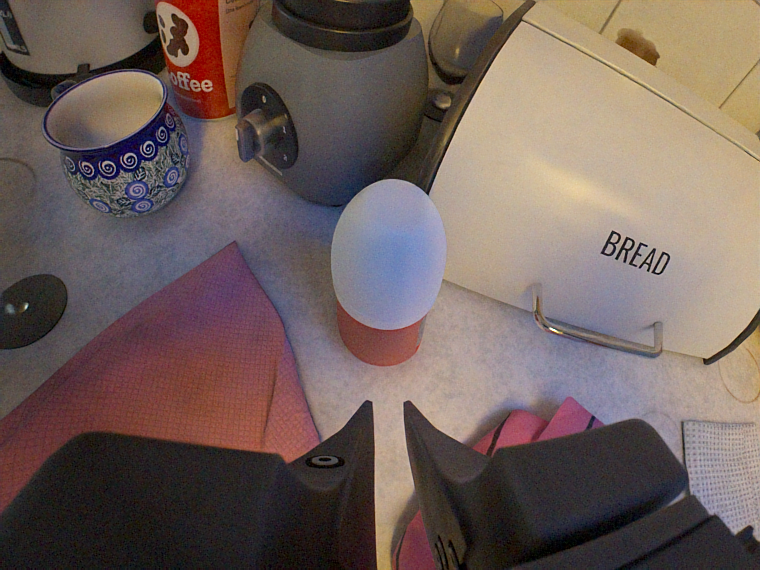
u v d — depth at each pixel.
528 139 0.237
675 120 0.308
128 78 0.115
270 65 0.173
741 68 0.437
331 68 0.183
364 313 0.132
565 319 0.285
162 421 0.082
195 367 0.113
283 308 0.177
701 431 0.268
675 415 0.279
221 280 0.151
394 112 0.250
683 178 0.281
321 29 0.172
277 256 0.196
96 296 0.087
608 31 0.421
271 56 0.171
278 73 0.175
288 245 0.206
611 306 0.276
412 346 0.185
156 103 0.141
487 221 0.234
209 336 0.130
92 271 0.091
